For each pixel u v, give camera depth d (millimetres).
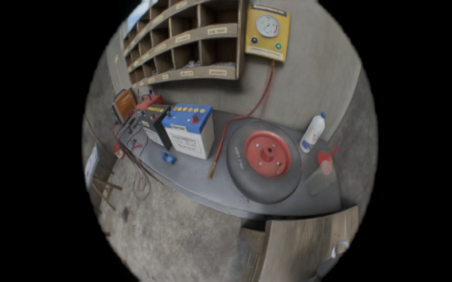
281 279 82
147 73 400
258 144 458
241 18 184
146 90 715
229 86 563
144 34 191
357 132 207
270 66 414
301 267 87
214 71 335
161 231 699
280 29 223
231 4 172
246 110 646
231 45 379
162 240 633
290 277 77
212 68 328
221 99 640
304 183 380
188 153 461
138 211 748
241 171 336
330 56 202
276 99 529
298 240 146
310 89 398
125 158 1200
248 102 603
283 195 288
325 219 156
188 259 569
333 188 325
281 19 187
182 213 890
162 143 434
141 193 916
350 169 248
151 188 998
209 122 413
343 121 355
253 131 465
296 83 417
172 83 624
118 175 950
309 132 425
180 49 329
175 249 611
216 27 213
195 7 163
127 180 961
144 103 508
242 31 239
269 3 171
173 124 336
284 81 439
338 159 391
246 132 450
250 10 199
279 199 290
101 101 499
